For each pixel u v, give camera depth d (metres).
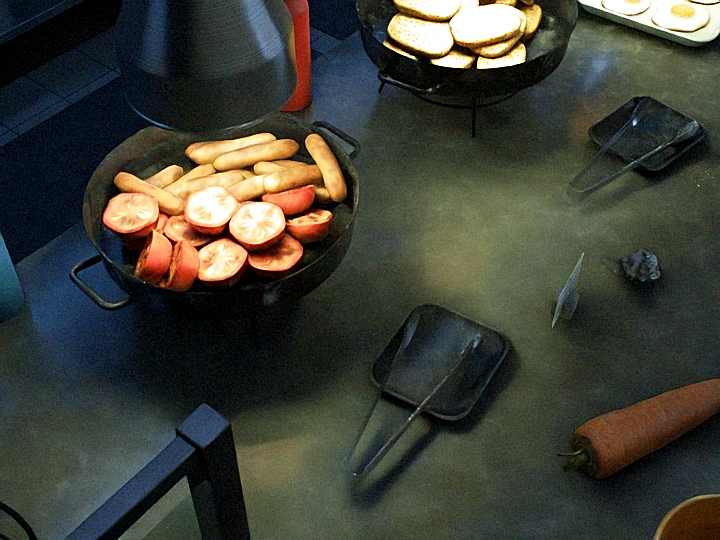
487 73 1.323
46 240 2.584
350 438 1.080
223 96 0.905
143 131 1.222
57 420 1.097
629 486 1.038
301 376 1.140
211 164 1.225
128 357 1.160
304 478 1.045
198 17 0.868
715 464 1.057
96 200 1.165
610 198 1.354
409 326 1.167
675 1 1.686
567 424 1.093
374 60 1.405
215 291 1.101
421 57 1.417
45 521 1.011
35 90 3.062
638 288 1.236
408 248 1.286
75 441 1.078
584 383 1.132
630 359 1.157
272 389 1.127
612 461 1.008
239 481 0.627
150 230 1.106
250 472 1.050
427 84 1.354
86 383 1.133
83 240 1.297
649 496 1.030
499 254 1.278
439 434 1.083
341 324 1.195
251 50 0.895
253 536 0.998
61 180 2.749
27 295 1.229
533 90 1.528
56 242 1.295
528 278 1.248
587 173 1.390
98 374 1.142
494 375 1.140
